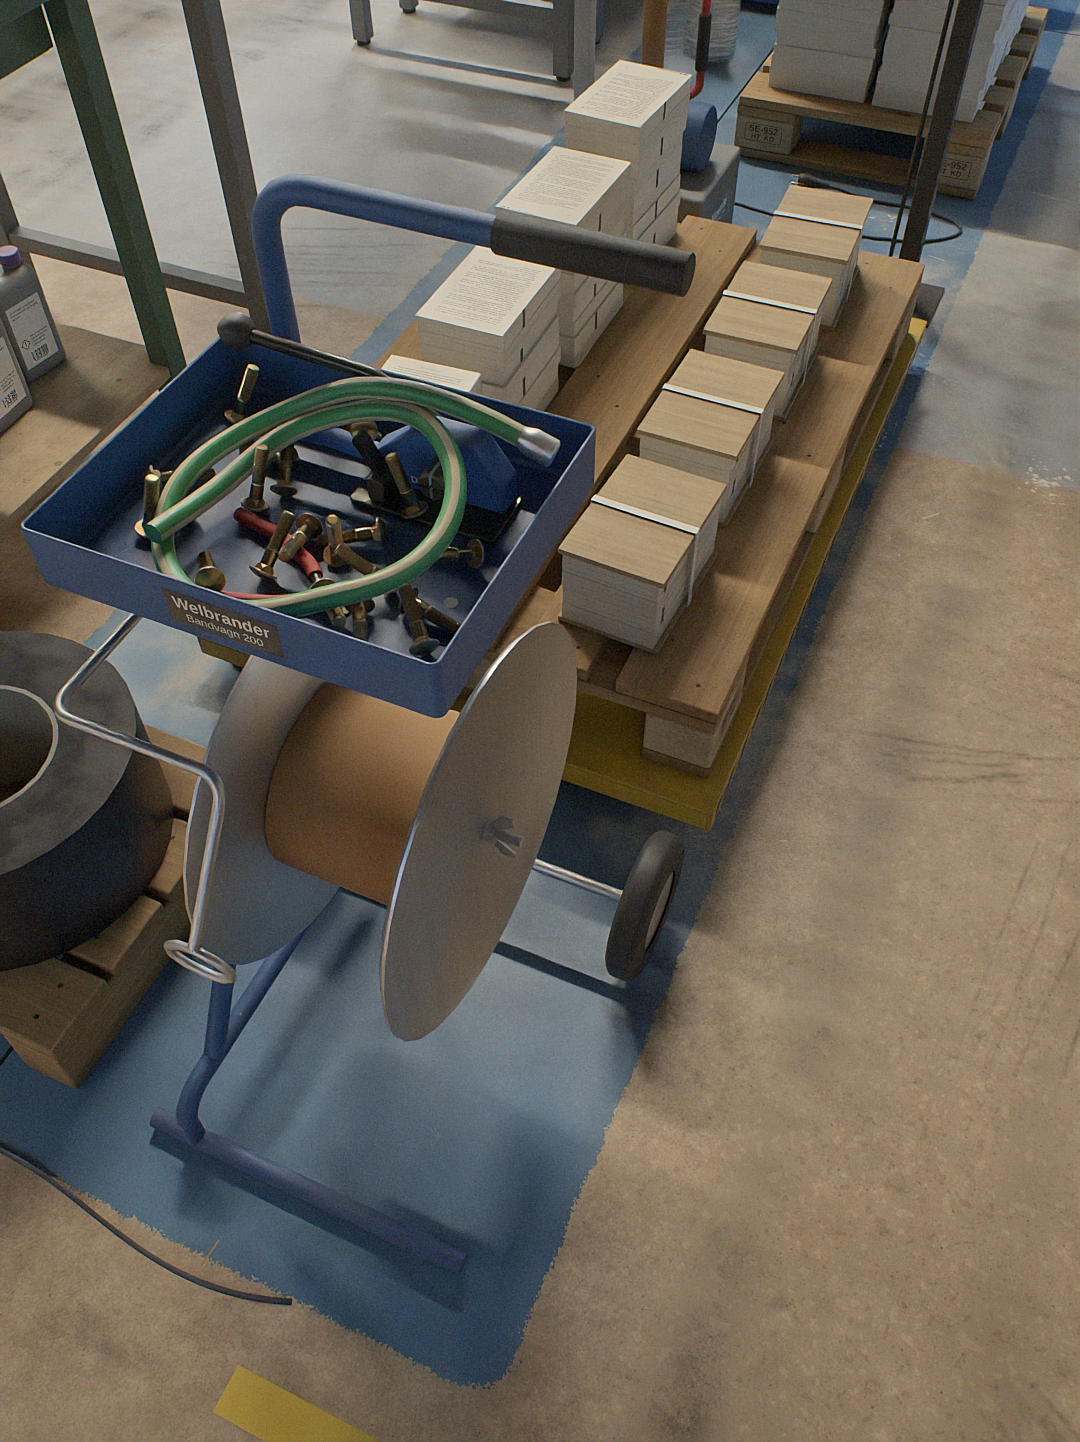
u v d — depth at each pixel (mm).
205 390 1088
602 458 1936
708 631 1693
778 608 1889
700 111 2492
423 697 861
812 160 2982
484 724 1127
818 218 2125
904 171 2939
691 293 2232
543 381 1960
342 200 964
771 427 1927
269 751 1174
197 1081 1420
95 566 919
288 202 988
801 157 2991
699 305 2207
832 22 2801
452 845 1153
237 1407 1303
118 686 1544
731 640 1681
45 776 1455
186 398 1066
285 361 1088
